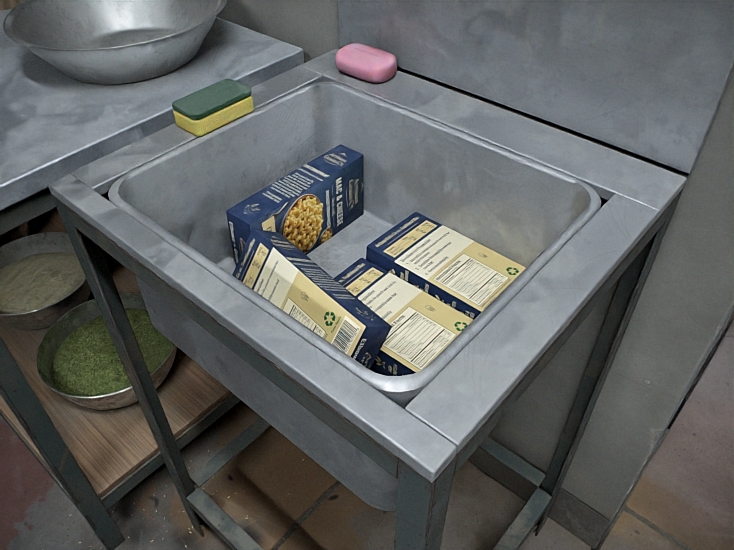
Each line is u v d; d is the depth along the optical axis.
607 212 0.621
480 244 0.801
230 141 0.765
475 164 0.740
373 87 0.825
